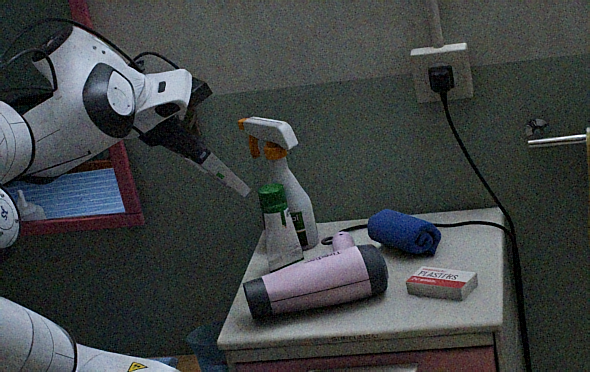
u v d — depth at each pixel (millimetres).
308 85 2023
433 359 1742
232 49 2015
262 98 2043
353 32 1975
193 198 2139
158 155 2114
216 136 2084
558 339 2156
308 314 1807
